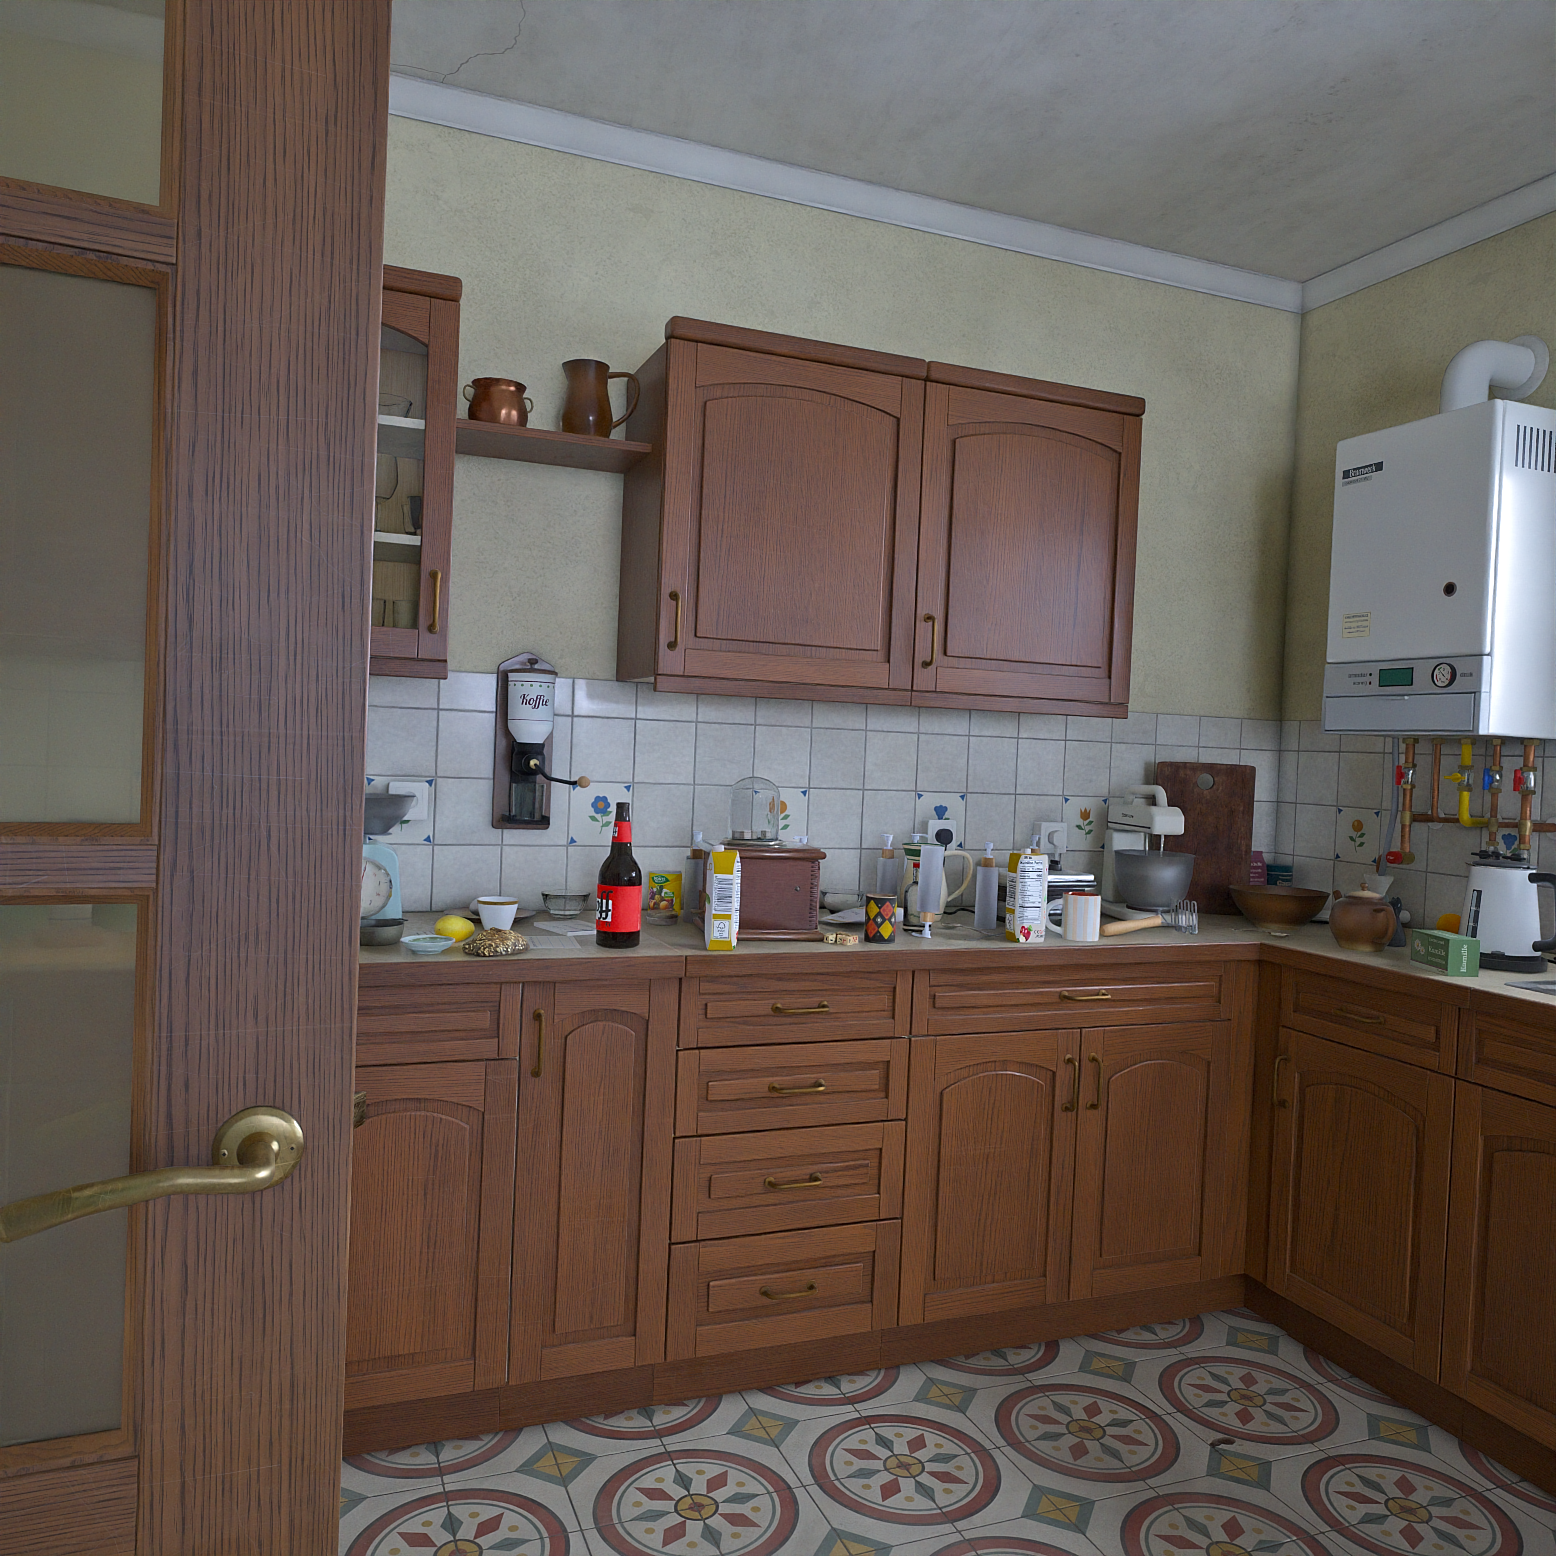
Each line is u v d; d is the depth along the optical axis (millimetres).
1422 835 3179
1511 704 2695
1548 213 2915
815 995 2485
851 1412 2461
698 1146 2392
